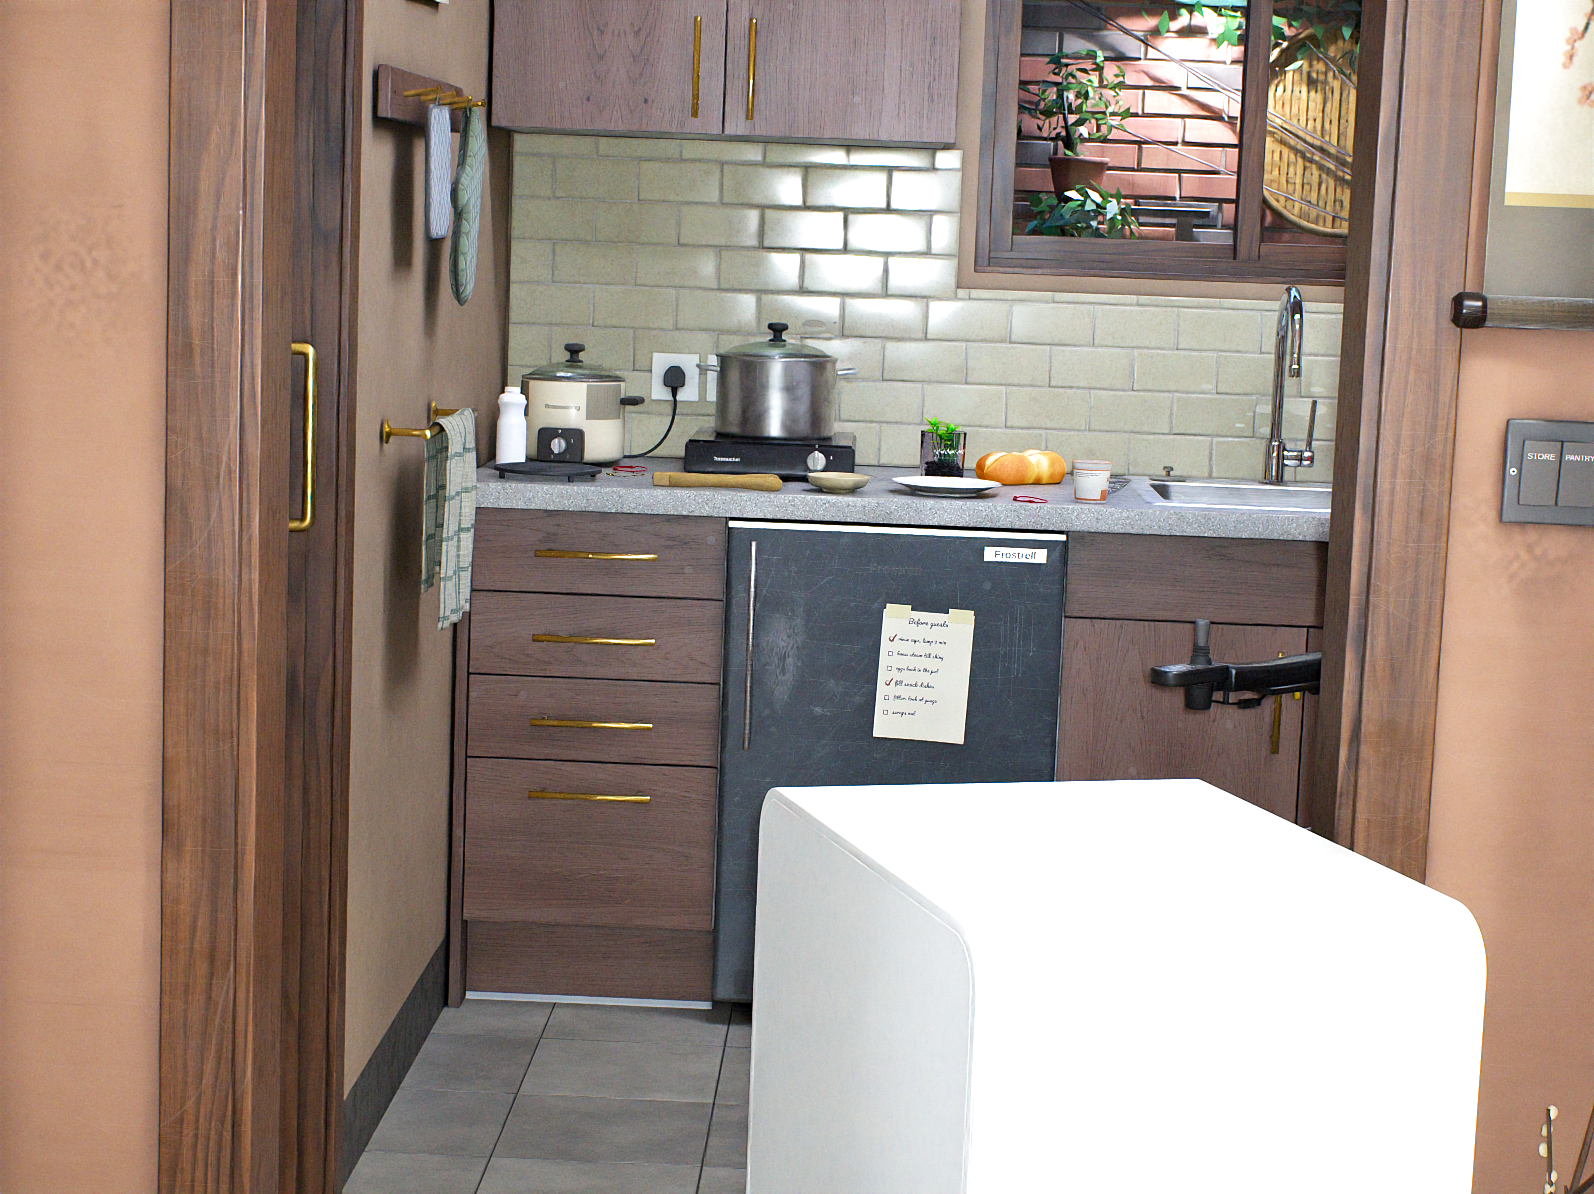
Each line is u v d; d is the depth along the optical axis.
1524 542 2.376
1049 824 2.217
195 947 2.435
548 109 4.898
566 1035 4.698
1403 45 2.317
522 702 4.764
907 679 4.700
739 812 4.738
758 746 4.723
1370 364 2.360
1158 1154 1.917
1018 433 5.262
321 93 3.591
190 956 2.436
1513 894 2.413
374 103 3.826
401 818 4.301
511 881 4.803
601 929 4.876
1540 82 2.318
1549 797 2.402
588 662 4.753
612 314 5.253
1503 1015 2.427
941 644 4.693
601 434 5.006
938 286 5.232
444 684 4.686
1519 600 2.382
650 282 5.244
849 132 4.890
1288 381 5.238
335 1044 3.760
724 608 4.756
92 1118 2.470
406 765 4.328
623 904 4.803
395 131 3.999
